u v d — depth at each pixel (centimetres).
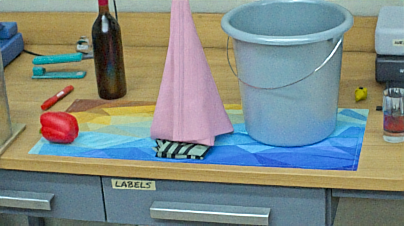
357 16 261.1
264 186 205.8
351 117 224.7
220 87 246.4
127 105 239.1
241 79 210.8
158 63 264.9
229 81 249.8
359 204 285.3
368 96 235.6
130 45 279.1
